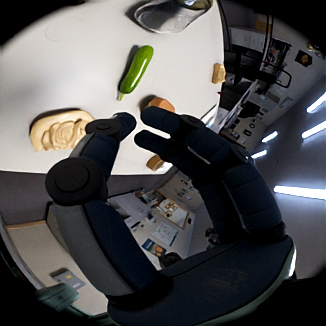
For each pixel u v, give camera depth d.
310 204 0.577
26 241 0.476
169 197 5.768
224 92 2.265
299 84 1.290
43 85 0.079
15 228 0.486
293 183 1.198
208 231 0.210
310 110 1.145
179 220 6.175
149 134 0.076
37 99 0.088
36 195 0.791
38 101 0.092
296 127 1.877
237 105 1.646
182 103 0.397
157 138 0.076
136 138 0.077
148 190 4.825
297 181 1.117
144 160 0.545
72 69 0.092
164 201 6.653
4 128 0.065
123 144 0.346
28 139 0.116
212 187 0.061
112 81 0.163
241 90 1.983
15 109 0.066
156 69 0.197
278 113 3.609
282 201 1.199
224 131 6.090
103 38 0.067
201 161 0.071
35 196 0.782
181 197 6.385
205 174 0.065
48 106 0.113
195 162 0.070
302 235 0.372
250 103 1.946
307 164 1.030
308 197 0.684
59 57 0.058
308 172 0.928
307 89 1.137
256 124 5.468
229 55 1.187
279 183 1.630
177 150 0.072
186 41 0.143
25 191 0.642
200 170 0.068
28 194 0.687
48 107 0.114
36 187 0.757
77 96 0.140
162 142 0.075
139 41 0.104
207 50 0.204
